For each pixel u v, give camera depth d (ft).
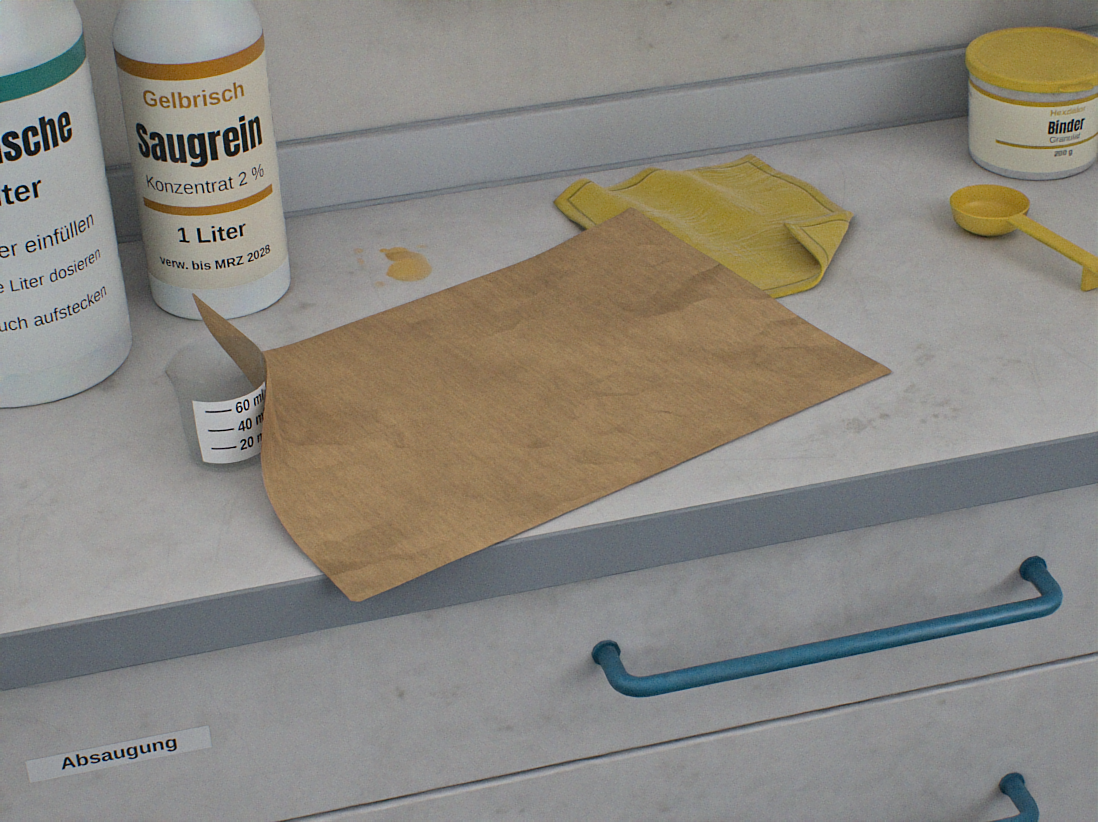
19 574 3.384
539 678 3.650
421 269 4.206
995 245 4.205
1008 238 4.228
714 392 3.766
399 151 4.428
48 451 3.691
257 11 3.913
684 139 4.587
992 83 4.354
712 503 3.477
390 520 3.466
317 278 4.195
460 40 4.379
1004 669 3.925
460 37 4.375
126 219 4.346
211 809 3.607
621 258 4.178
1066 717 4.030
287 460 3.585
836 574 3.706
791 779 3.925
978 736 3.995
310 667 3.512
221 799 3.602
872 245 4.225
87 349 3.823
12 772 3.462
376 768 3.656
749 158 4.553
